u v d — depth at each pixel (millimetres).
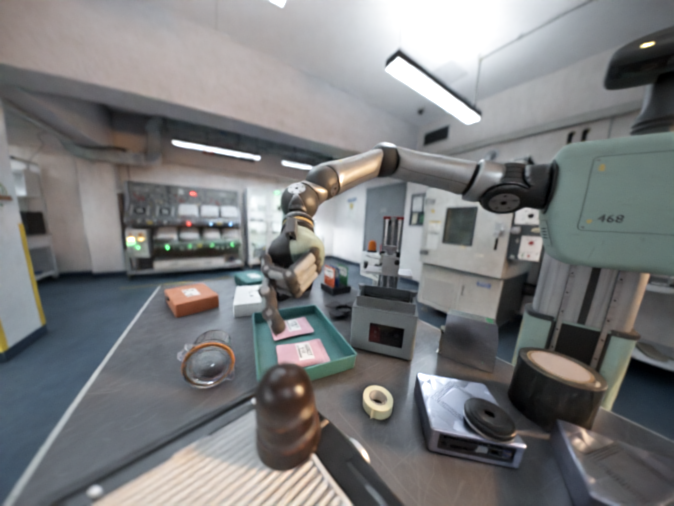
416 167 542
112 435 286
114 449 268
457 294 2310
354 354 452
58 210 3298
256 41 1998
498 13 1599
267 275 267
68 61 1432
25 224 2830
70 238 3438
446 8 1597
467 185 526
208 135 3922
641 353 1525
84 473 237
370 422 334
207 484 168
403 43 1964
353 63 2259
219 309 730
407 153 544
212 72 1941
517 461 264
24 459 839
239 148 4530
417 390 375
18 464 817
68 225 3397
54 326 1928
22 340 1550
